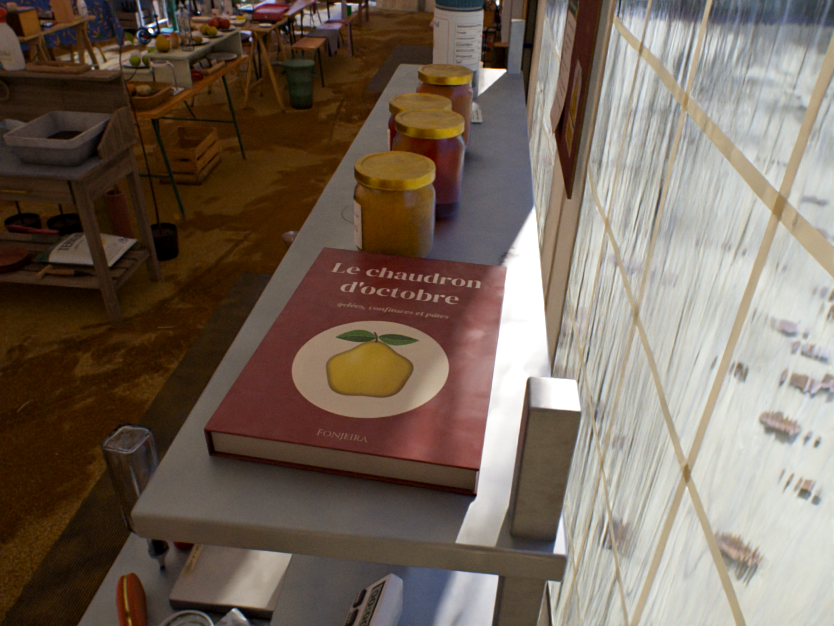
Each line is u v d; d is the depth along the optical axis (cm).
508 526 35.1
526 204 71.0
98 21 747.1
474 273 53.5
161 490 36.4
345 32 976.9
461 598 67.4
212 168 497.3
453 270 53.9
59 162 285.4
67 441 257.3
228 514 35.2
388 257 55.4
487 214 68.5
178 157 463.9
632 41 93.2
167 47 405.9
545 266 192.0
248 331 49.5
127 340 314.3
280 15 630.9
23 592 202.9
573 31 149.1
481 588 68.4
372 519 35.2
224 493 36.4
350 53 814.8
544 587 36.6
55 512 228.6
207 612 109.6
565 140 148.9
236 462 38.3
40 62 303.8
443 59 100.6
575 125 134.1
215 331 322.8
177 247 383.6
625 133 94.5
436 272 53.5
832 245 38.2
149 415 271.1
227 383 44.3
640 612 69.9
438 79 77.9
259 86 707.4
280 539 35.0
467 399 40.3
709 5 61.5
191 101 632.8
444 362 43.4
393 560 35.0
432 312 48.5
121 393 282.1
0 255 329.5
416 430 37.9
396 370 42.5
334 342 44.9
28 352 304.1
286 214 438.3
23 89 312.2
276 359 43.1
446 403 40.0
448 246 62.1
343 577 69.0
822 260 39.2
